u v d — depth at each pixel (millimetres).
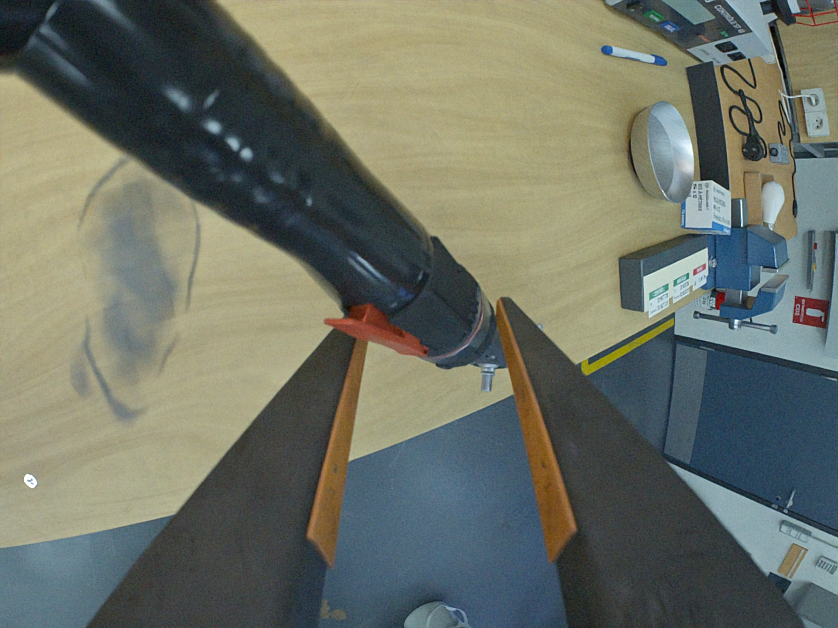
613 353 1813
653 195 333
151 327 177
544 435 75
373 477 1282
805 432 1349
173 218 176
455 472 1449
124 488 176
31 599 684
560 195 295
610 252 335
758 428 1636
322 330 224
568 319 319
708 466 1988
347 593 1310
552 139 284
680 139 337
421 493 1390
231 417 205
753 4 273
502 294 281
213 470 67
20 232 133
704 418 1999
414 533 1409
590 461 67
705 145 397
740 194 507
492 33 245
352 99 210
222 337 198
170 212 175
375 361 243
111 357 168
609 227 330
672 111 315
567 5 275
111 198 157
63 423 156
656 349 2039
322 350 105
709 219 362
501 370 292
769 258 355
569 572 55
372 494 1291
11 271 133
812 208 1176
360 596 1342
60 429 155
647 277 323
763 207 545
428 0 218
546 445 73
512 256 280
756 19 274
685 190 340
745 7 253
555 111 282
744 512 1713
